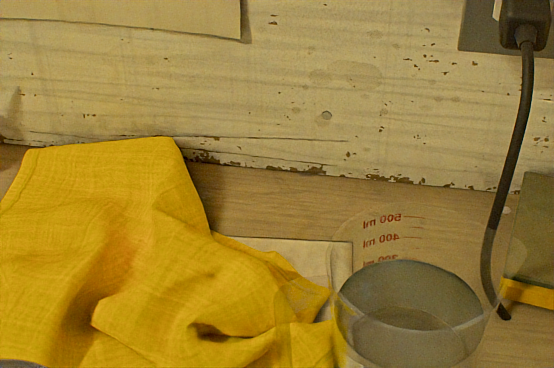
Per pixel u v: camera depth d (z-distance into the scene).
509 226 0.682
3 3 0.659
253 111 0.693
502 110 0.658
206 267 0.584
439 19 0.618
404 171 0.709
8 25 0.677
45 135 0.742
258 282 0.577
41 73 0.701
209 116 0.703
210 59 0.668
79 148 0.720
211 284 0.588
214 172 0.728
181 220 0.650
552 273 0.606
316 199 0.704
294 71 0.664
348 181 0.720
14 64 0.700
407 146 0.692
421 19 0.620
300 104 0.682
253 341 0.565
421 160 0.699
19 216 0.675
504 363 0.587
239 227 0.681
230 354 0.563
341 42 0.642
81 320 0.610
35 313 0.576
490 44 0.573
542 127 0.662
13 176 0.725
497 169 0.693
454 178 0.706
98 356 0.588
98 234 0.641
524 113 0.504
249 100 0.687
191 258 0.588
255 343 0.564
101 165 0.700
